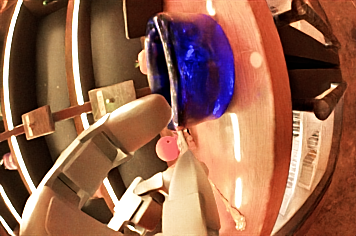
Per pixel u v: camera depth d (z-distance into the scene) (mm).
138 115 70
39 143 446
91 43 553
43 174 406
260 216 111
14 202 265
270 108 91
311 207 320
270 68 86
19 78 328
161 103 74
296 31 150
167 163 709
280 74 90
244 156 132
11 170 350
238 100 125
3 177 259
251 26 84
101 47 572
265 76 88
